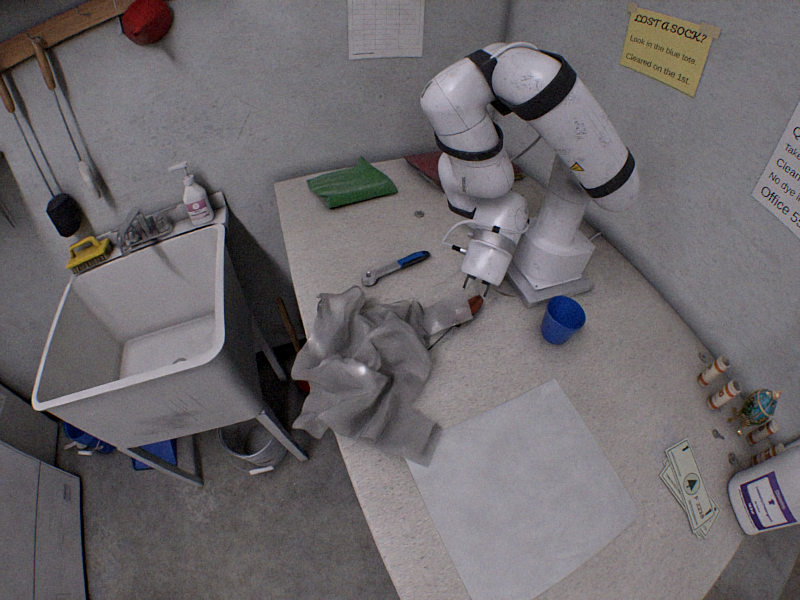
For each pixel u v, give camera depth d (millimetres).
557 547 304
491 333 533
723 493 303
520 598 263
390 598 832
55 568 496
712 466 340
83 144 518
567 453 392
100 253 673
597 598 246
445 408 444
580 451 392
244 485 1083
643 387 457
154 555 796
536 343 521
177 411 613
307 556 922
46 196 529
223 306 606
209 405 645
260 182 870
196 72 567
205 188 801
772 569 570
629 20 417
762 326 369
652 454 376
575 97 257
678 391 445
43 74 315
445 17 690
